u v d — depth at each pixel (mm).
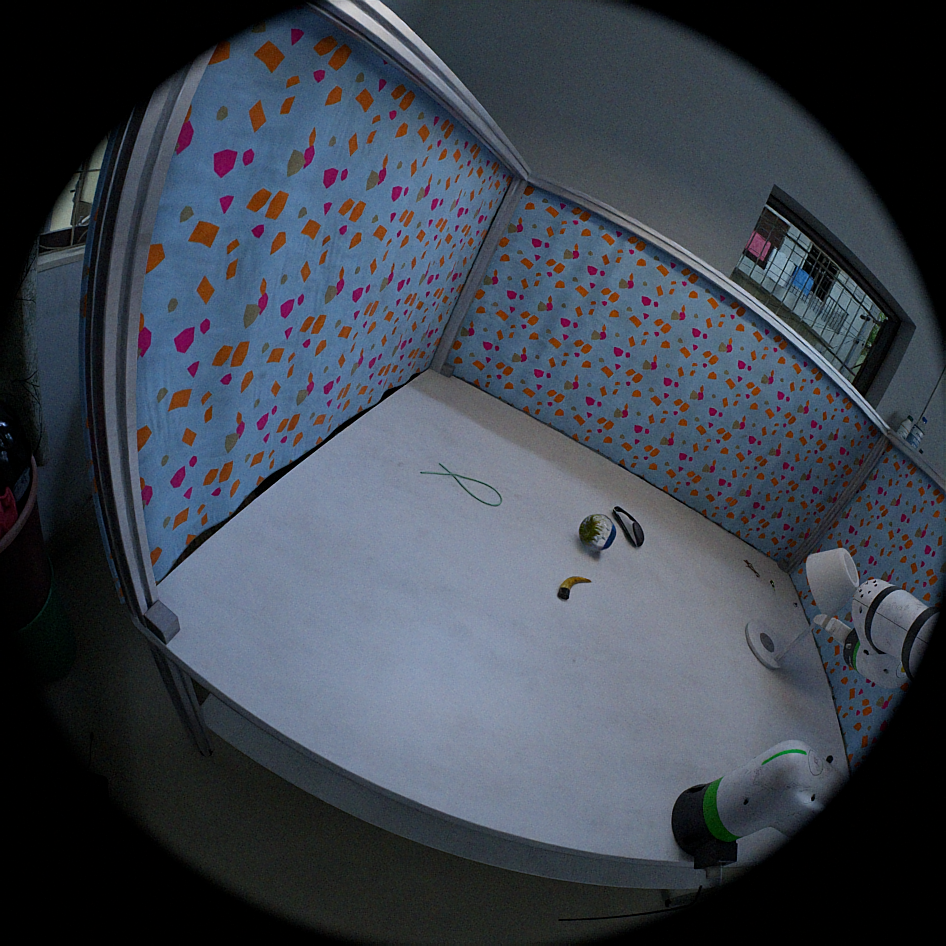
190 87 162
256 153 325
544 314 1393
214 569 583
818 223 1158
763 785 383
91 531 1159
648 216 1391
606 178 1367
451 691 598
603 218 1192
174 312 355
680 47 957
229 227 366
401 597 709
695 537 1348
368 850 825
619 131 1254
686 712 709
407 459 1036
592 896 832
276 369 634
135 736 764
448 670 628
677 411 1405
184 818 657
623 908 791
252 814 776
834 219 1091
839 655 970
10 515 482
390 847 856
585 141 1315
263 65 238
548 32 1085
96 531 1180
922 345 1114
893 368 1259
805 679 928
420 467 1032
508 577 853
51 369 757
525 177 1123
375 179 560
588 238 1238
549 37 1099
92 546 1128
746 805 388
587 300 1333
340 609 638
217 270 390
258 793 838
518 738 567
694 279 1195
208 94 211
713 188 1248
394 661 604
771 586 1313
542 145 1369
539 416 1547
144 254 233
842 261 1250
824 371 1118
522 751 549
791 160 1051
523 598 821
